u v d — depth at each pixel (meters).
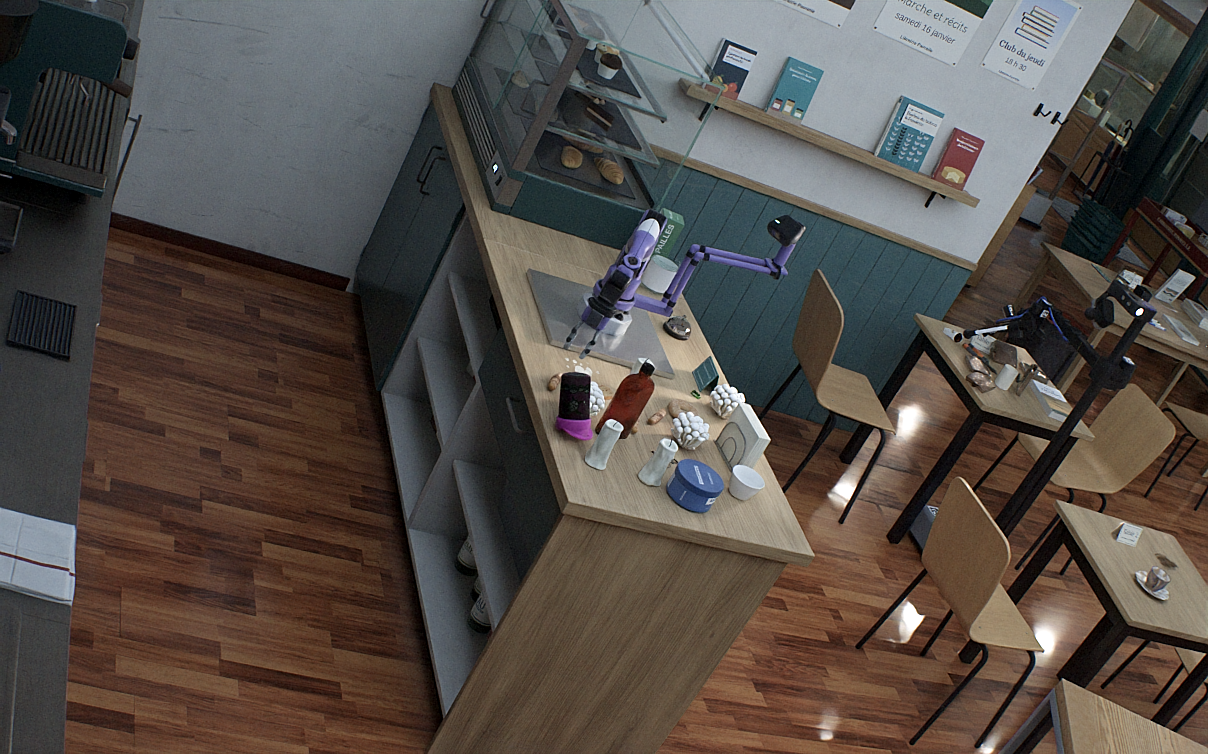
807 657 4.848
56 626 2.259
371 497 4.524
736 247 5.800
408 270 4.859
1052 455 5.414
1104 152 13.075
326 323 5.274
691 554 3.461
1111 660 5.794
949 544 4.590
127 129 4.954
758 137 5.548
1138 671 5.818
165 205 5.158
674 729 4.223
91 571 3.670
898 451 6.568
